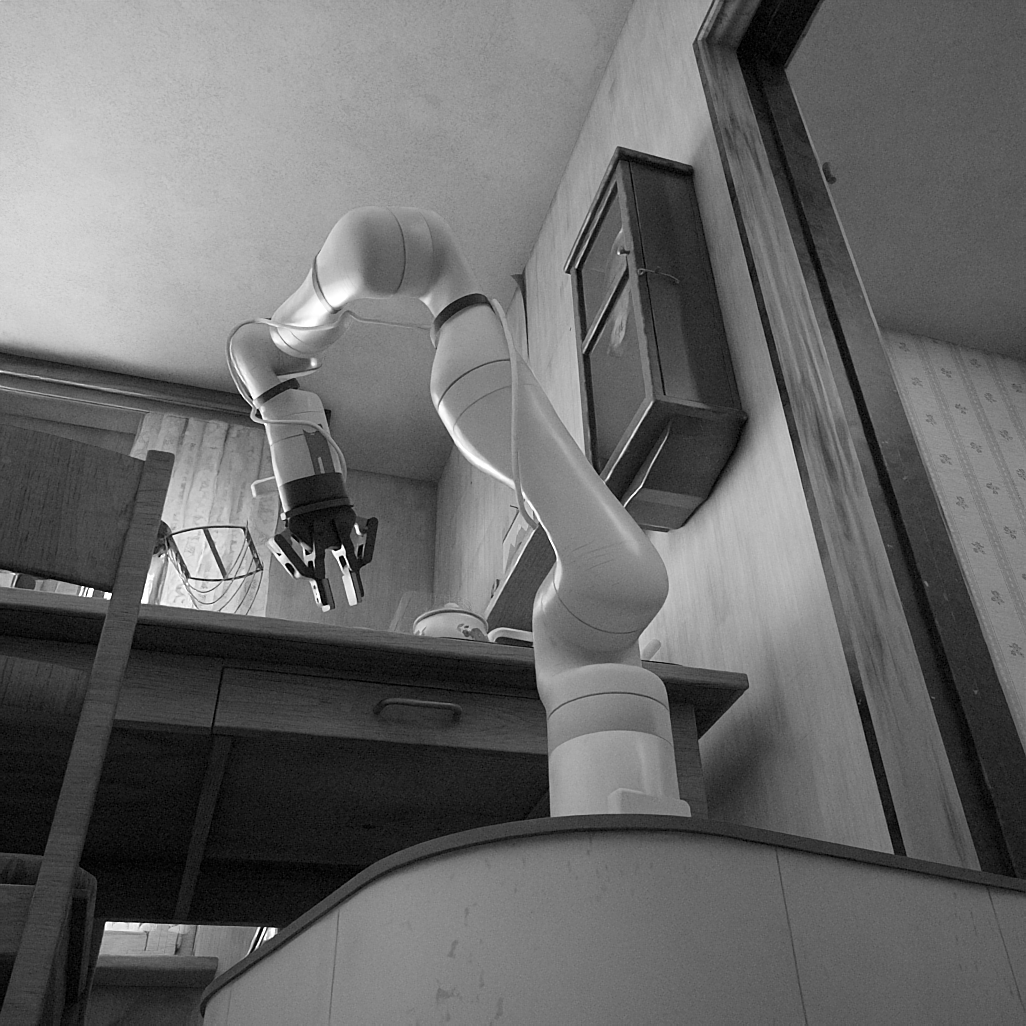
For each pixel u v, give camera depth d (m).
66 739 1.310
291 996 0.561
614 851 0.490
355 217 1.021
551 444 0.914
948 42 2.698
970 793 1.104
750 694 1.386
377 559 3.607
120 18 2.512
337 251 1.044
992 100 2.835
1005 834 1.070
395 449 3.754
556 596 0.861
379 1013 0.480
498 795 1.349
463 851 0.501
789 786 1.256
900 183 3.022
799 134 1.942
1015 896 0.605
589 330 1.884
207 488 3.262
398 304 3.243
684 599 1.638
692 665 1.568
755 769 1.339
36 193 2.862
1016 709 2.557
